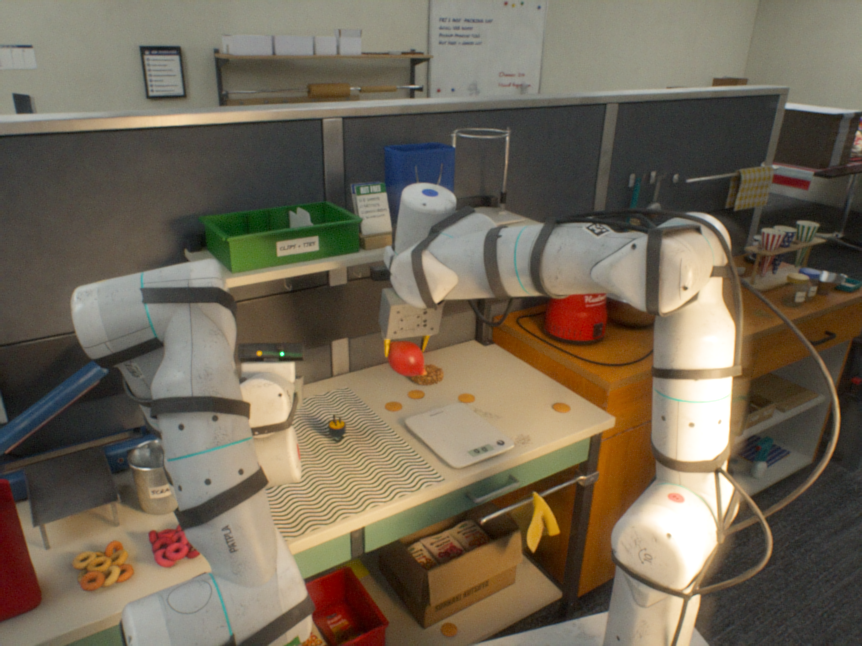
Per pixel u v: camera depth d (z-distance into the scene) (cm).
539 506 162.2
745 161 246.2
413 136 167.0
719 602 209.2
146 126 133.1
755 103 237.1
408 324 131.5
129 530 123.8
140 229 139.8
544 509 163.3
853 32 648.6
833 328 226.2
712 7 683.4
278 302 162.9
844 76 663.2
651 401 181.1
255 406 108.7
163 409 78.9
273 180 151.5
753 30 729.8
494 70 566.3
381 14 497.0
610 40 625.7
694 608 97.3
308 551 128.0
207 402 78.6
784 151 399.6
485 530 199.0
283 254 136.1
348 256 143.2
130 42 416.1
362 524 129.5
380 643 166.1
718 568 222.4
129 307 81.0
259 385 109.0
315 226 137.1
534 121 186.1
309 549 128.0
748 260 256.5
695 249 81.6
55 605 107.7
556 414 164.4
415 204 114.5
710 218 91.0
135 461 128.1
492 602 185.4
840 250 554.1
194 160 140.7
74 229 133.0
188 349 81.5
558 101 187.8
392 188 153.8
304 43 445.8
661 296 81.9
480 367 186.1
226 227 144.8
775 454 264.2
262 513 81.6
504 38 560.4
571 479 170.0
